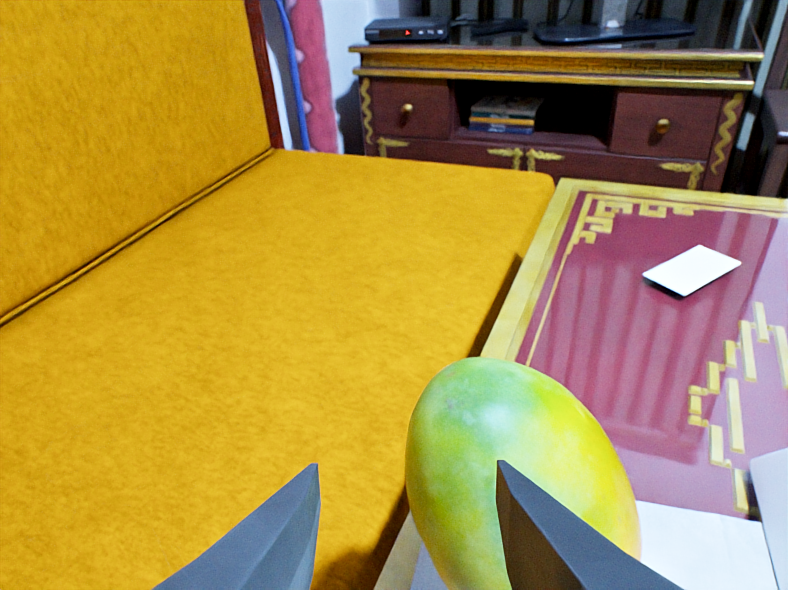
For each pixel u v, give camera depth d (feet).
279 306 2.933
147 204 3.658
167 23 3.559
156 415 2.330
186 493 2.001
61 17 2.930
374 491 1.974
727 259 2.051
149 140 3.581
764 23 5.669
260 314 2.885
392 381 2.420
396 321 2.766
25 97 2.826
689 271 1.996
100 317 2.947
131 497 2.000
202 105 3.958
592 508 0.850
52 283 3.156
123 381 2.518
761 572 1.116
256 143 4.591
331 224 3.668
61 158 3.054
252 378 2.485
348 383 2.423
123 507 1.967
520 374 0.932
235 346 2.680
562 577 0.271
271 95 4.739
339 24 6.119
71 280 3.299
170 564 1.783
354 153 6.948
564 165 5.234
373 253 3.324
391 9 6.529
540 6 6.384
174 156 3.798
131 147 3.462
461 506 0.859
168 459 2.133
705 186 4.861
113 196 3.404
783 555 1.106
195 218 3.884
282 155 4.819
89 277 3.309
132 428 2.277
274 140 4.908
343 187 4.157
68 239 3.178
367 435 2.181
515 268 3.250
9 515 1.970
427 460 0.899
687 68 4.450
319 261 3.285
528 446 0.848
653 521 1.219
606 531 0.853
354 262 3.252
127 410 2.365
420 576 1.151
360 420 2.246
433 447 0.889
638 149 4.906
